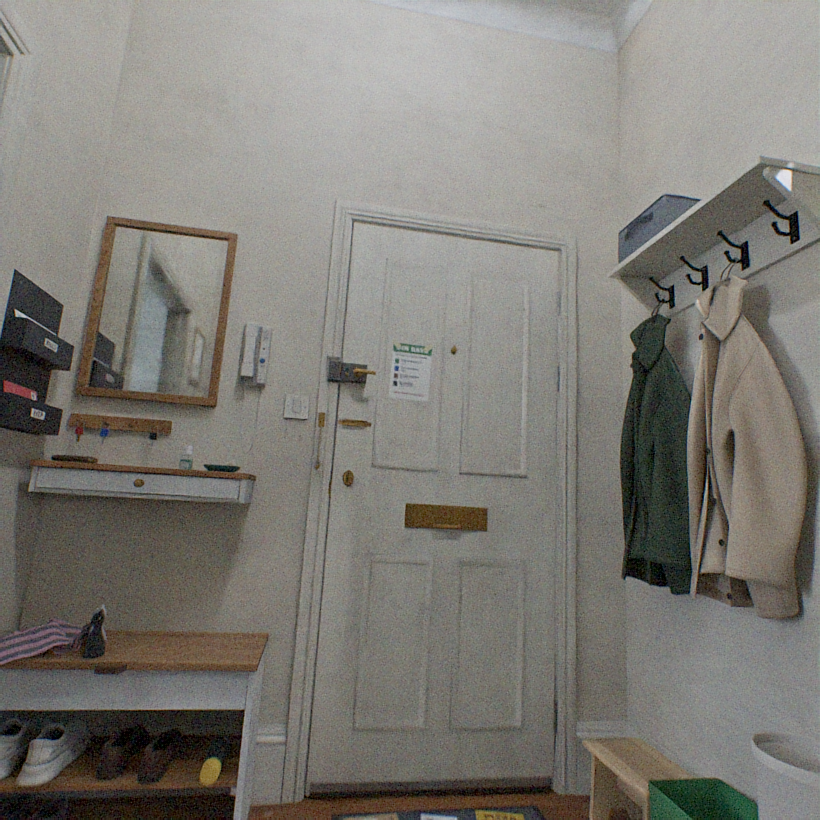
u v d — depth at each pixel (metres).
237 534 1.707
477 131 2.119
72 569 1.609
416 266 1.968
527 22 2.231
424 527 1.810
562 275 2.062
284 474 1.764
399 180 2.022
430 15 2.175
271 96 1.990
